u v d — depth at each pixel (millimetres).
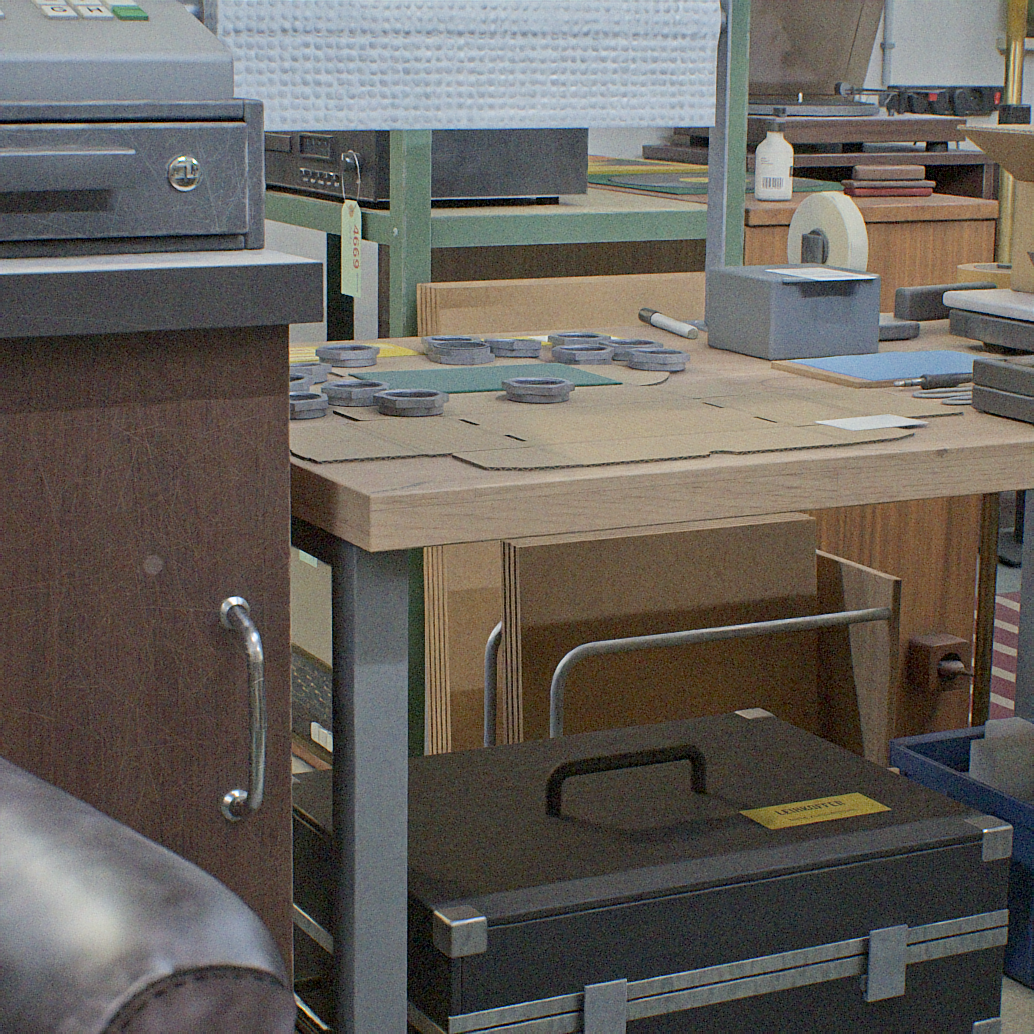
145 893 705
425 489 1571
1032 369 1855
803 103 4597
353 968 1662
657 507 1653
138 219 1519
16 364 1453
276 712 1575
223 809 1568
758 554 2726
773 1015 1917
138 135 1509
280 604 1562
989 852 1988
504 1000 1797
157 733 1539
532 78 2202
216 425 1519
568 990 1822
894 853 1944
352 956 1661
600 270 3304
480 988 1786
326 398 1850
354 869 1646
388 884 1660
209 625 1542
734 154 2889
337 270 3980
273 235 4507
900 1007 1977
